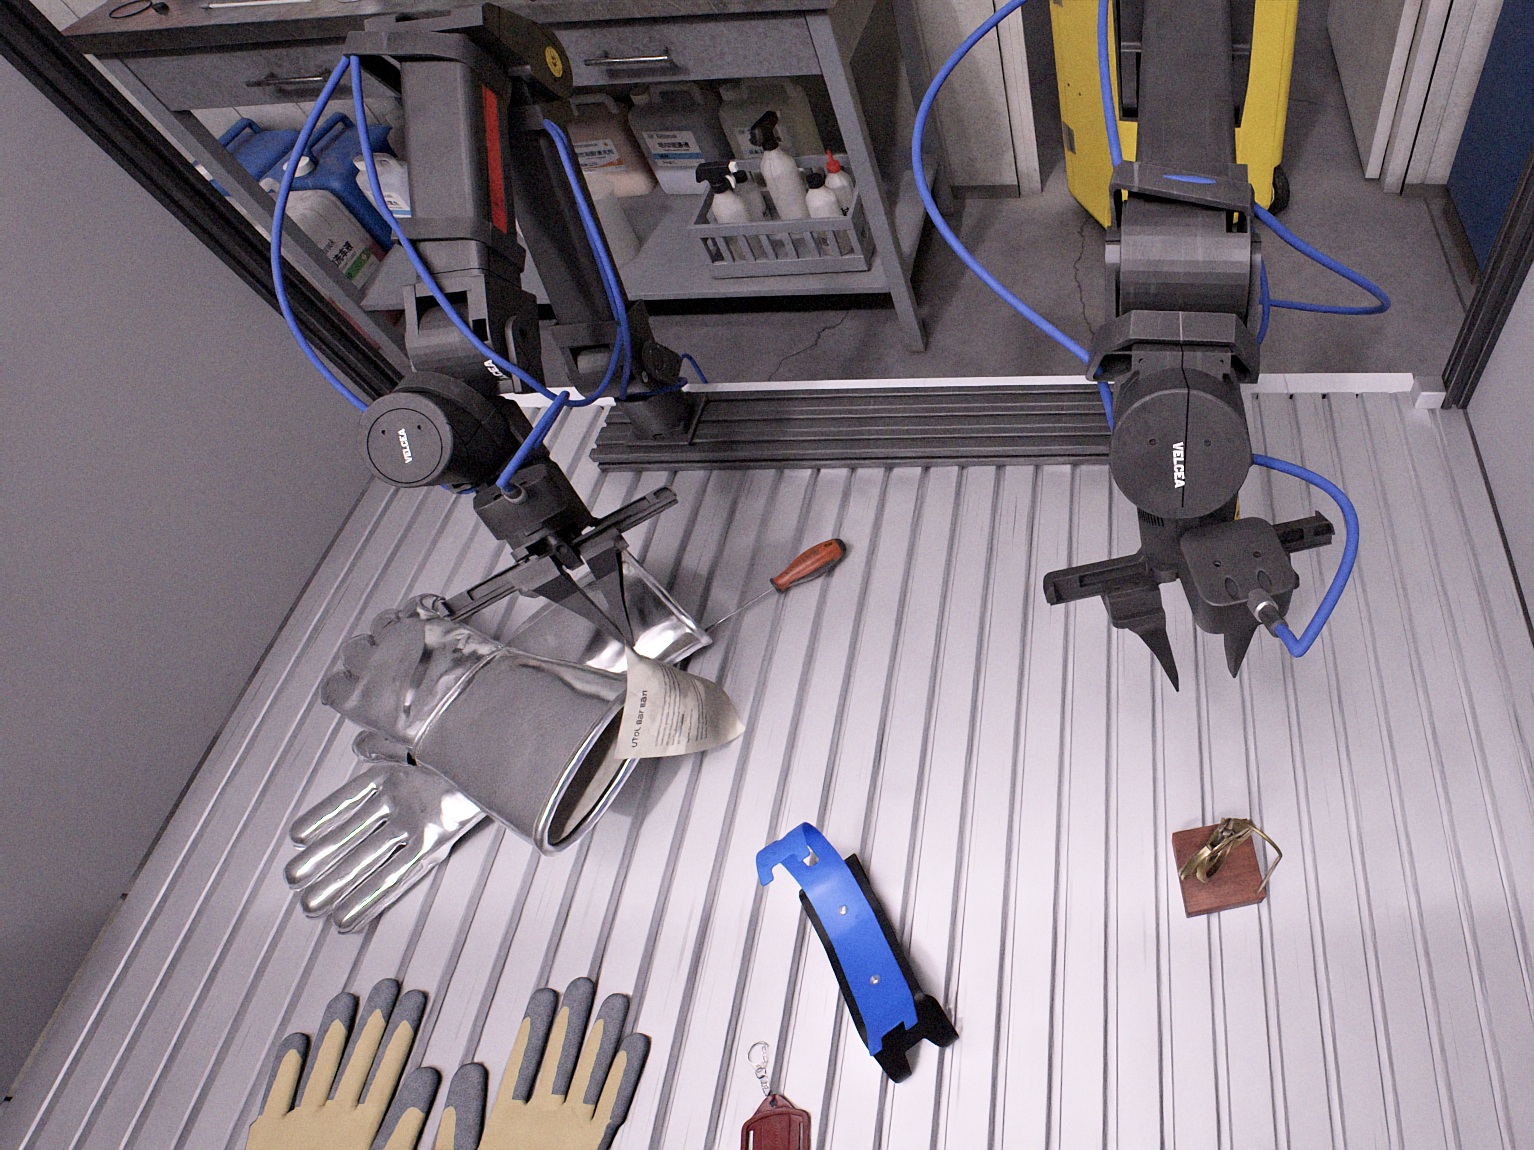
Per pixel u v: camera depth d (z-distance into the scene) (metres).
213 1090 0.548
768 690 0.736
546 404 0.936
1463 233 2.214
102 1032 0.565
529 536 0.569
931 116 2.075
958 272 2.185
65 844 0.585
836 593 0.794
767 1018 0.588
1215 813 0.679
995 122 2.178
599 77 1.425
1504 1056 0.577
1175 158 0.416
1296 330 2.065
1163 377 0.372
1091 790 0.689
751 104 1.898
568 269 0.705
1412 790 0.690
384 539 0.824
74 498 0.599
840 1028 0.596
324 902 0.605
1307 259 2.223
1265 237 2.275
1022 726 0.733
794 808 0.677
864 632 0.771
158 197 0.652
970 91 2.104
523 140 0.649
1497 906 0.637
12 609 0.559
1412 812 0.679
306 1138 0.526
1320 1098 0.564
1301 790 0.702
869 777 0.693
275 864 0.639
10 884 0.550
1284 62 1.947
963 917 0.632
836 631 0.771
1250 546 0.400
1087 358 0.425
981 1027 0.588
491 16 0.567
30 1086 0.543
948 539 0.830
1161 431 0.362
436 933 0.614
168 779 0.660
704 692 0.679
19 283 0.563
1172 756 0.707
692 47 1.391
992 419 0.880
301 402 0.790
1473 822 0.674
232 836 0.651
